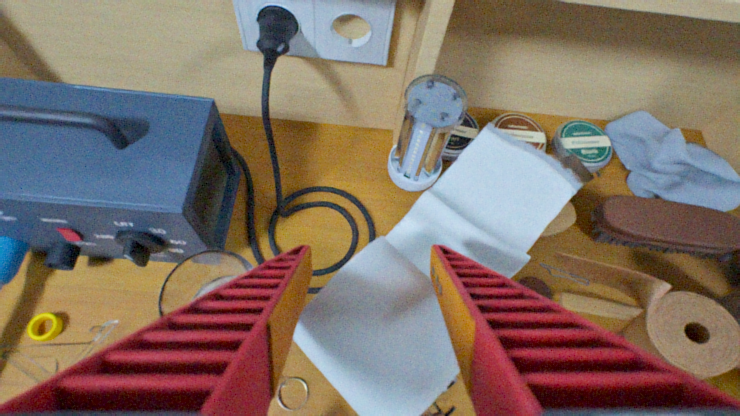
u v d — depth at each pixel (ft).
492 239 0.718
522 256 0.707
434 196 0.736
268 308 0.379
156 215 1.116
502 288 0.431
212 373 0.301
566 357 0.300
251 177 1.667
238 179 1.629
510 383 0.271
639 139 1.830
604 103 1.894
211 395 0.250
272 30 1.270
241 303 0.393
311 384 1.368
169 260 1.458
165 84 1.658
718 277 1.687
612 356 0.300
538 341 0.332
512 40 1.606
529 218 0.784
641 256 1.695
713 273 1.692
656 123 1.873
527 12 1.494
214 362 0.299
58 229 1.223
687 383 0.268
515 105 1.934
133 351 0.304
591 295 1.600
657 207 1.626
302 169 1.722
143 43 1.474
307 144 1.779
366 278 0.540
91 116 1.065
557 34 1.572
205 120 1.231
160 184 1.126
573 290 1.602
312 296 1.495
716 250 1.627
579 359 0.300
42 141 1.149
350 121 1.811
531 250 1.660
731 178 1.695
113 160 1.145
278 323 0.391
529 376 0.272
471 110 1.950
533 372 0.303
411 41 1.411
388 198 1.701
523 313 0.369
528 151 0.820
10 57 1.526
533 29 1.557
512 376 0.270
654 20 1.498
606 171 1.868
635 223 1.584
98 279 1.450
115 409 0.270
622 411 0.235
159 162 1.155
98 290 1.434
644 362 0.297
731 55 1.620
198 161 1.186
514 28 1.557
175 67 1.572
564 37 1.582
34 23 1.419
